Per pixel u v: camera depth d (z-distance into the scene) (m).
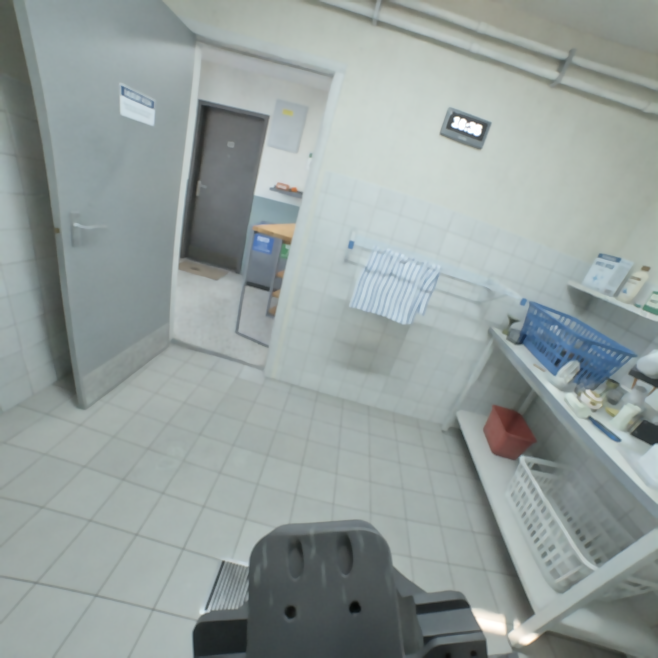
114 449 1.392
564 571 1.212
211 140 3.600
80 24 0.958
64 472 1.218
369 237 1.836
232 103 3.322
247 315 3.148
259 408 1.992
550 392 1.269
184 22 1.418
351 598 0.084
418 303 1.637
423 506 1.622
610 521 1.362
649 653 1.035
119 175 1.294
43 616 0.853
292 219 3.865
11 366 1.350
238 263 4.151
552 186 1.615
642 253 1.576
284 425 1.920
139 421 1.592
